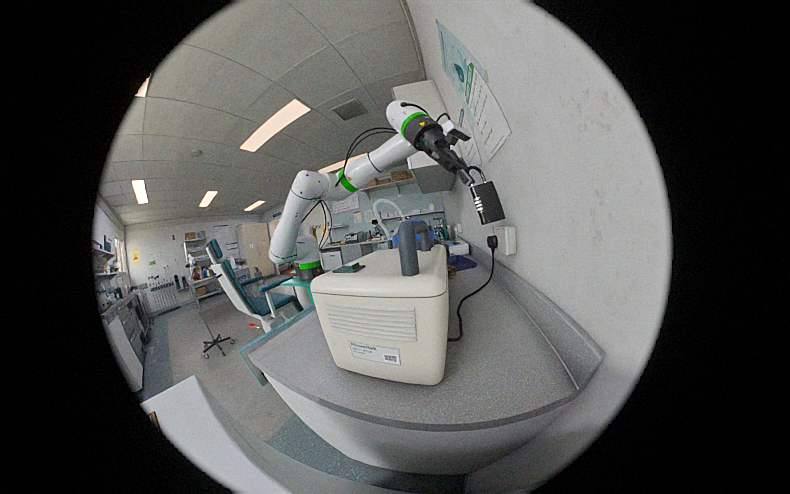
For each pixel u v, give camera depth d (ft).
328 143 7.029
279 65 1.820
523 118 0.544
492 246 1.383
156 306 3.962
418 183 4.072
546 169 0.536
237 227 14.400
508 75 0.415
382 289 0.518
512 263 1.227
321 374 0.676
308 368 0.717
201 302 8.401
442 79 1.728
